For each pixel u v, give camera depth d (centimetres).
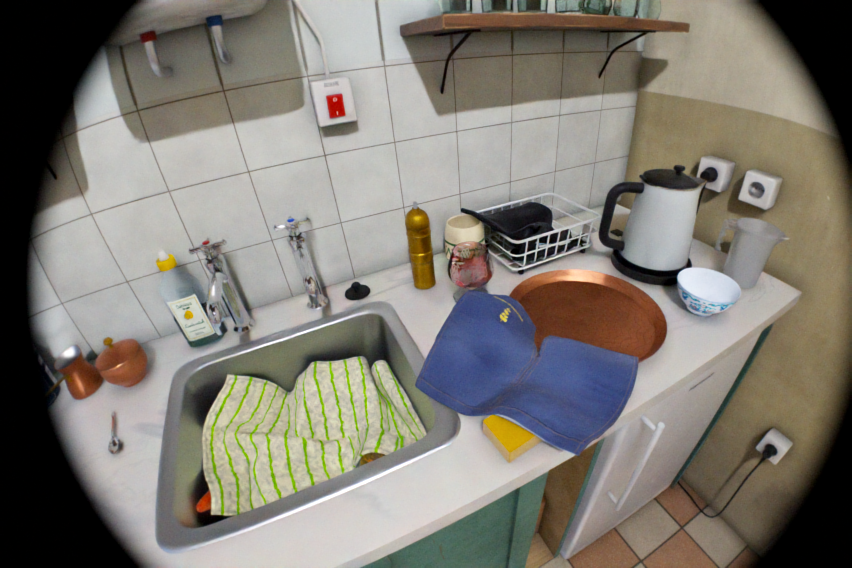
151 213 62.8
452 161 85.3
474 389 58.2
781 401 85.1
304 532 41.5
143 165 58.5
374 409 69.2
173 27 46.2
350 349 80.0
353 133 72.7
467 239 81.2
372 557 40.7
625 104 99.5
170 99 55.8
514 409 50.6
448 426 53.0
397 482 46.6
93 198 56.7
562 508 85.7
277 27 57.9
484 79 78.8
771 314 67.2
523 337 60.7
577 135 97.5
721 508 110.5
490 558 69.4
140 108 54.2
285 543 40.4
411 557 52.3
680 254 75.4
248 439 61.2
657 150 100.2
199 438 60.0
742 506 102.0
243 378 70.7
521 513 60.4
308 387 70.0
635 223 77.7
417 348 67.1
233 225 70.8
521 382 58.7
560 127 93.8
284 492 57.7
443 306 77.3
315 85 62.4
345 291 83.5
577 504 79.9
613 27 64.5
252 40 57.2
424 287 82.6
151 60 45.0
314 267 76.5
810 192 67.3
